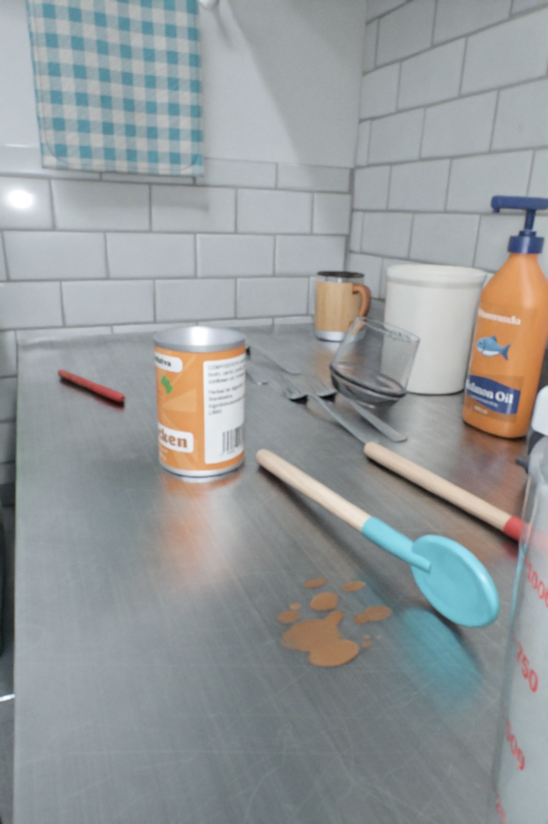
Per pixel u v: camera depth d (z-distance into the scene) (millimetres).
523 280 508
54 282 890
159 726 233
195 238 959
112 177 874
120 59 773
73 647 273
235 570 335
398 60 892
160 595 312
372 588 323
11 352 896
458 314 645
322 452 505
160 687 252
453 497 413
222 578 328
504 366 531
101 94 772
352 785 211
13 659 635
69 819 196
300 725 235
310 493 400
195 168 859
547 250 675
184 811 200
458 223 807
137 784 209
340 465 480
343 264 1092
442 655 275
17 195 829
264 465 459
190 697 247
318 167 1006
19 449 491
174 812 200
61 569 331
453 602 294
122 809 200
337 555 353
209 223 958
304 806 203
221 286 1004
